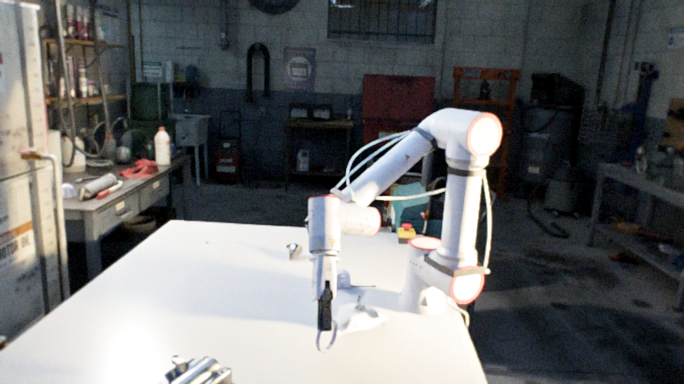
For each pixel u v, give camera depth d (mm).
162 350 1351
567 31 6678
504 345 3058
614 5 5827
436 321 1579
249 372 1271
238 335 1443
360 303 1677
